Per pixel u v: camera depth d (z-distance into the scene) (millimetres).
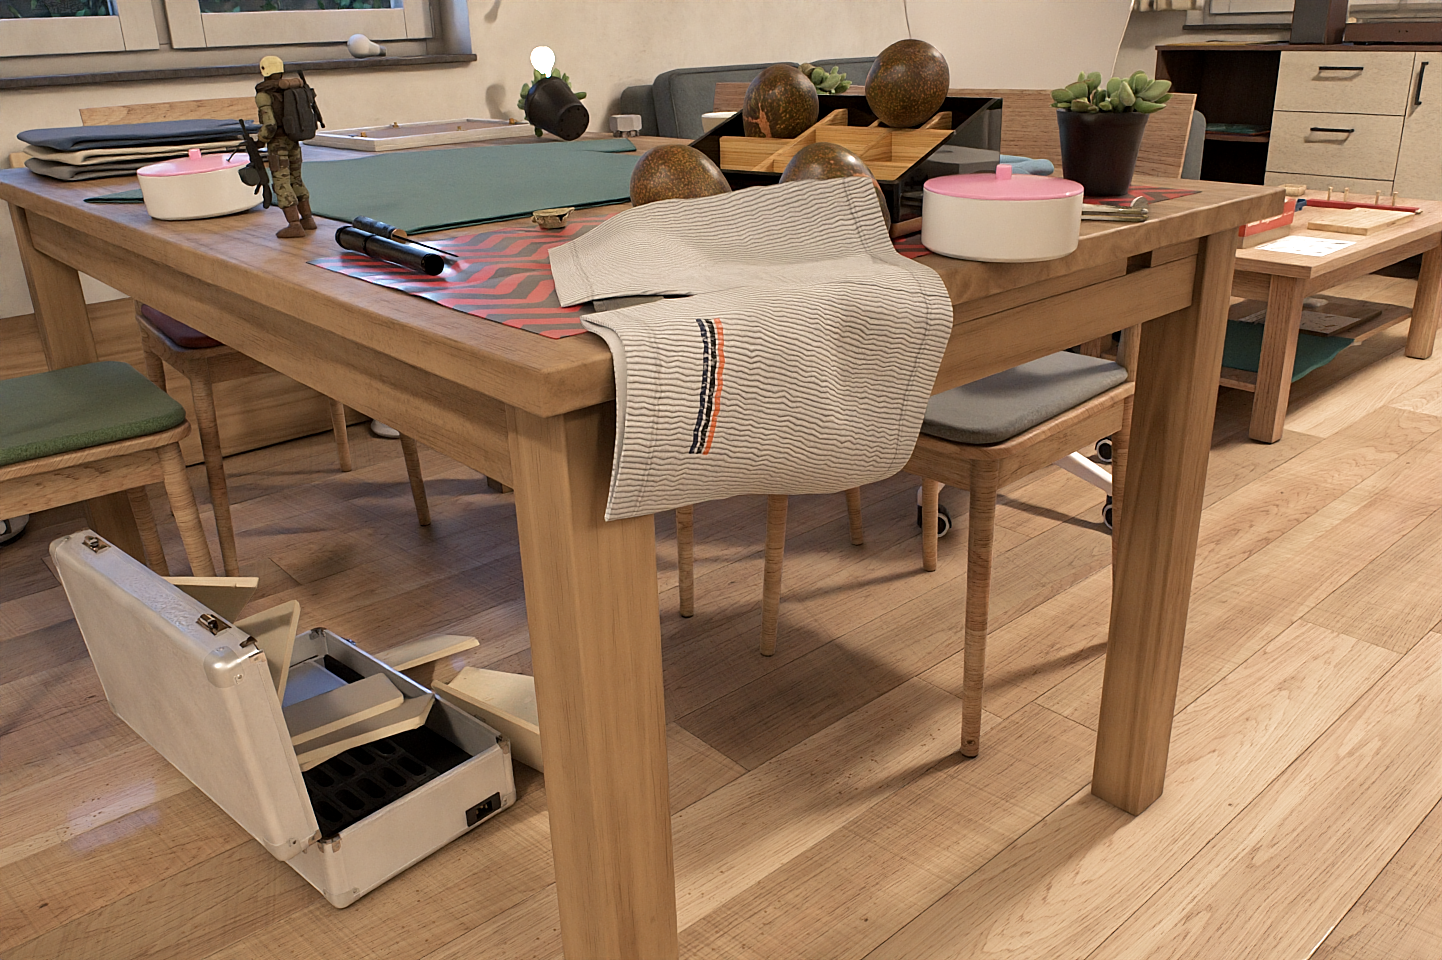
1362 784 1437
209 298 1137
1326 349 2790
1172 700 1373
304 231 1077
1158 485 1250
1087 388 1513
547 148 1709
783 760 1527
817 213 861
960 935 1224
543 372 612
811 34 3868
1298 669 1693
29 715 1680
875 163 974
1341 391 2912
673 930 854
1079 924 1233
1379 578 1954
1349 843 1336
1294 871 1296
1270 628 1809
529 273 846
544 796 1470
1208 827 1372
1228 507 2255
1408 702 1603
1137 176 1260
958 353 921
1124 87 1063
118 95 2543
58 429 1476
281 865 1359
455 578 2066
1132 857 1328
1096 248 944
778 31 3768
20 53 2506
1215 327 1193
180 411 1545
